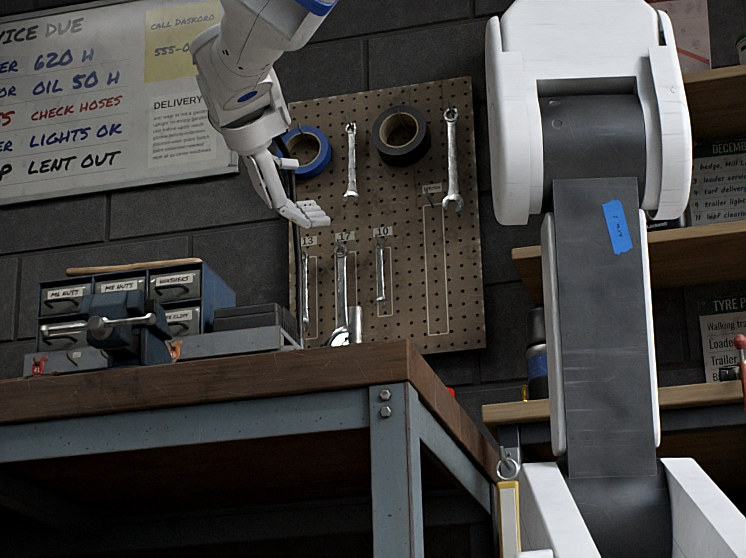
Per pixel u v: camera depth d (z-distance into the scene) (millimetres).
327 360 2245
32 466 2611
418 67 3247
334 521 2917
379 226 3117
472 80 3203
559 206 1730
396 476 2163
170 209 3287
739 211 2953
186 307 2778
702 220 2966
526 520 1664
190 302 2754
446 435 2468
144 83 3403
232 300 2901
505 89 1754
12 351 3269
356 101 3229
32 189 3385
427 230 3086
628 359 1692
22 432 2348
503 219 1770
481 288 3014
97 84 3434
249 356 2279
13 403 2356
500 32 1825
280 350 2513
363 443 2527
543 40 1808
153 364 2426
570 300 1707
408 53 3264
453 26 3258
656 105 1748
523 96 1746
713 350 2873
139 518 2987
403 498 2150
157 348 2450
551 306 1717
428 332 3012
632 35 1808
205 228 3252
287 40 1788
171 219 3278
